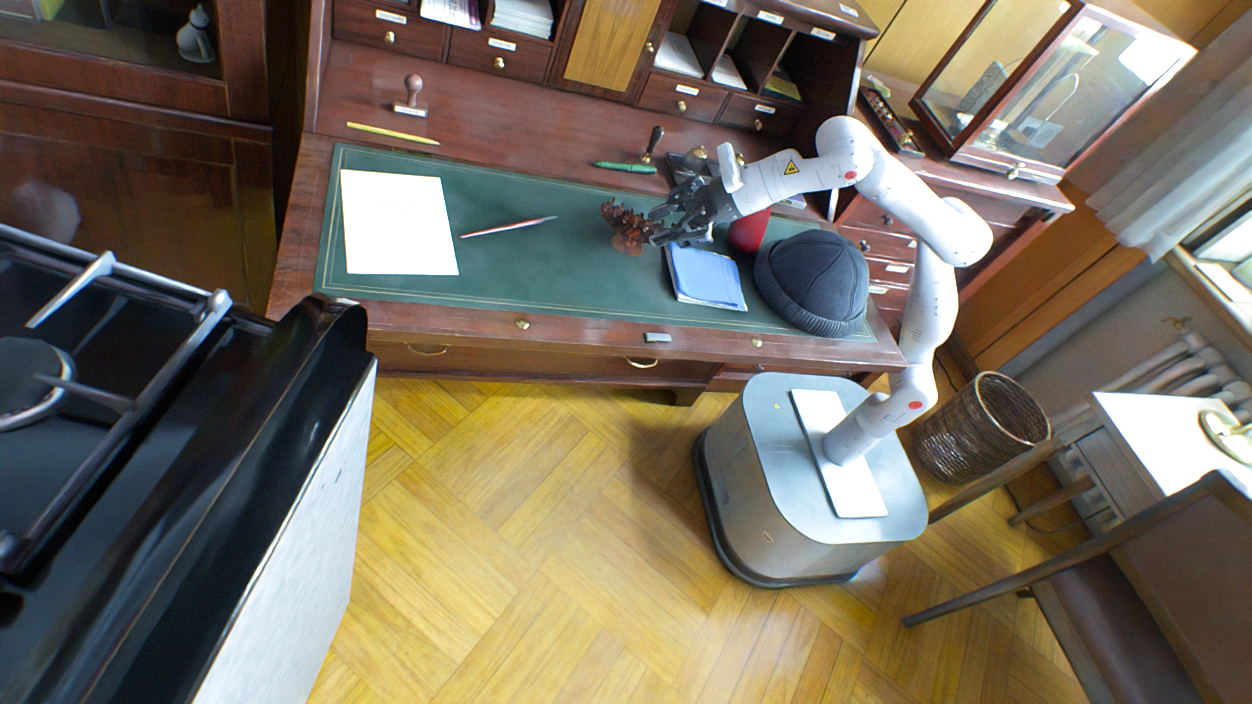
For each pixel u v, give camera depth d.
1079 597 1.409
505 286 0.954
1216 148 1.845
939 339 1.255
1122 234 2.058
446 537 1.445
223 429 0.405
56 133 1.068
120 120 1.065
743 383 1.997
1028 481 2.275
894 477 1.635
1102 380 2.227
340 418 0.594
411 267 0.912
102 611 0.324
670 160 1.291
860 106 1.505
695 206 1.029
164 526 0.358
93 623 0.320
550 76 1.319
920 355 1.363
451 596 1.372
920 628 1.736
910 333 1.273
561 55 1.287
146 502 0.363
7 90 0.994
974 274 1.773
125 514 0.495
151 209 1.217
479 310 0.909
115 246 1.268
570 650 1.389
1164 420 1.490
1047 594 1.470
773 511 1.467
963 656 1.729
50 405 0.519
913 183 0.992
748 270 1.189
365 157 1.017
